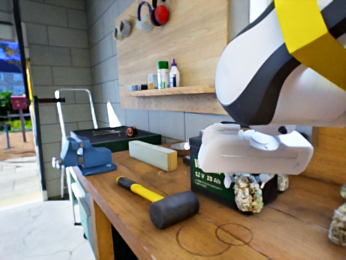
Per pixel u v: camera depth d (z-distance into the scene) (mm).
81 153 835
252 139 383
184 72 1212
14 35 2371
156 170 824
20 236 1935
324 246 385
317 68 158
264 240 406
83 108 2804
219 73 226
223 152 376
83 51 2734
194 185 618
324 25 128
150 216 467
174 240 416
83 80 2769
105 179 747
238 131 385
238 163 388
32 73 2456
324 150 655
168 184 688
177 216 447
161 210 434
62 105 2662
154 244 406
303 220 466
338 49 139
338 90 195
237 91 202
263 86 180
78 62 2714
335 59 149
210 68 1046
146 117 1692
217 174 545
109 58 2218
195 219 485
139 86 1523
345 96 198
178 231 443
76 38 2673
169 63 1320
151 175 773
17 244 1829
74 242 1825
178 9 1192
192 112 1197
